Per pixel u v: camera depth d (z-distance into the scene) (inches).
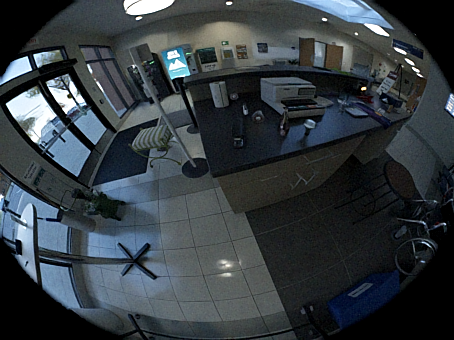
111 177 62.75
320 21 76.05
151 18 63.62
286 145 15.22
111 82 101.90
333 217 34.25
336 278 17.38
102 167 70.77
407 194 11.76
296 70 23.42
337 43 118.68
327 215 35.44
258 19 94.58
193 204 47.04
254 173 18.39
